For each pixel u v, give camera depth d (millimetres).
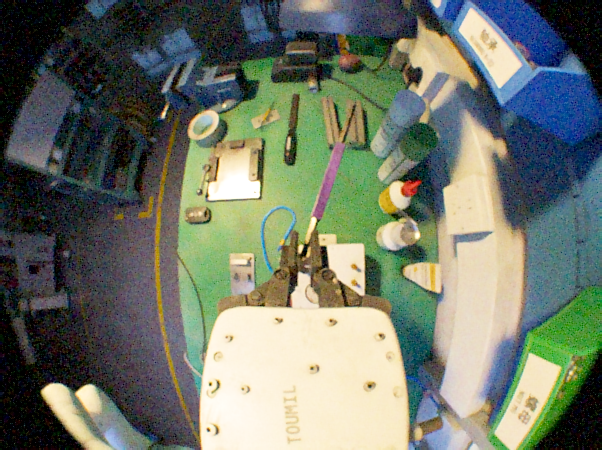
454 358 252
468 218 232
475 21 59
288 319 91
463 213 243
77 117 531
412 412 374
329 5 92
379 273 437
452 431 166
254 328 85
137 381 1150
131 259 1311
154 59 1689
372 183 464
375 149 452
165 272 1284
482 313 211
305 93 505
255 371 66
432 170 476
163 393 1136
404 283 431
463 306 262
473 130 225
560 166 94
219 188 461
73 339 1211
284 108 501
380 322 90
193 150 498
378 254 443
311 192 467
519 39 55
